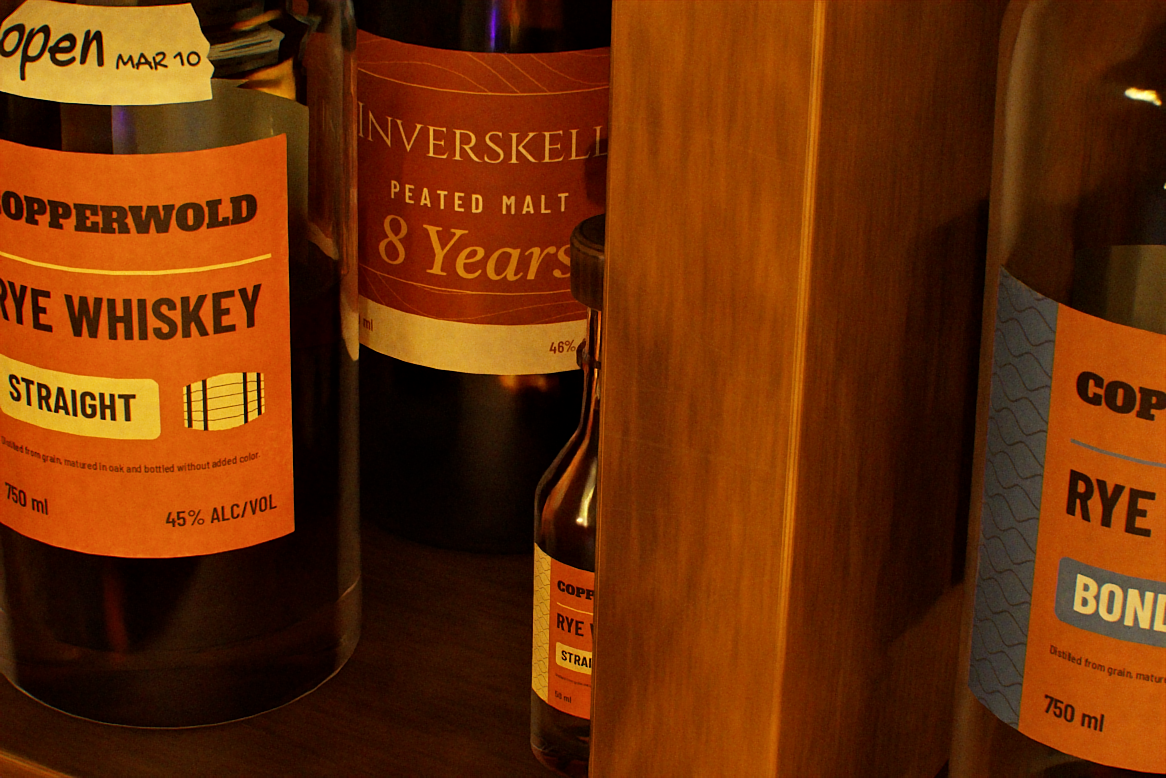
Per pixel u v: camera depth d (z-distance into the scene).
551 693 0.575
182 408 0.561
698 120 0.447
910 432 0.514
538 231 0.632
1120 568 0.466
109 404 0.559
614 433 0.478
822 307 0.457
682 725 0.495
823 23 0.430
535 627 0.575
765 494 0.468
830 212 0.451
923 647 0.554
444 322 0.643
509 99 0.618
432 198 0.631
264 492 0.577
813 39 0.431
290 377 0.571
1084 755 0.484
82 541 0.574
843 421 0.479
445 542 0.676
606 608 0.493
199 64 0.532
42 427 0.566
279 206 0.553
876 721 0.537
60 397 0.561
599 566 0.491
